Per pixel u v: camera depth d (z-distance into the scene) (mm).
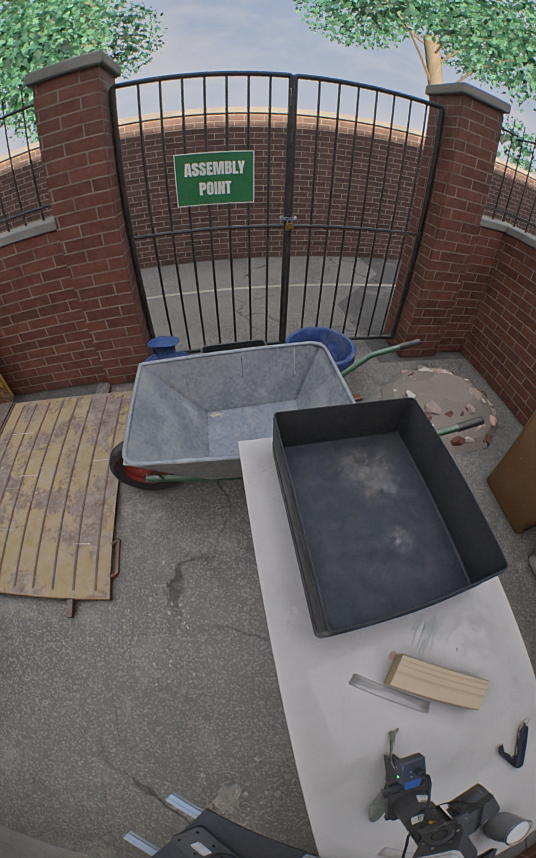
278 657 468
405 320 2196
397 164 3090
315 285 3257
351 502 690
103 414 1826
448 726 343
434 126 1262
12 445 1589
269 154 1319
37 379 1940
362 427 792
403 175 3207
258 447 802
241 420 1453
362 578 568
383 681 427
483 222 1587
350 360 1742
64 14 1168
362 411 744
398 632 491
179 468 1042
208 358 1364
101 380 2081
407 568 577
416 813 167
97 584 1137
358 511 674
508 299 1815
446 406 1756
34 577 1094
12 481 1421
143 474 1384
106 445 1664
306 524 653
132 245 1551
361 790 275
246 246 3754
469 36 1728
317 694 418
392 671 424
